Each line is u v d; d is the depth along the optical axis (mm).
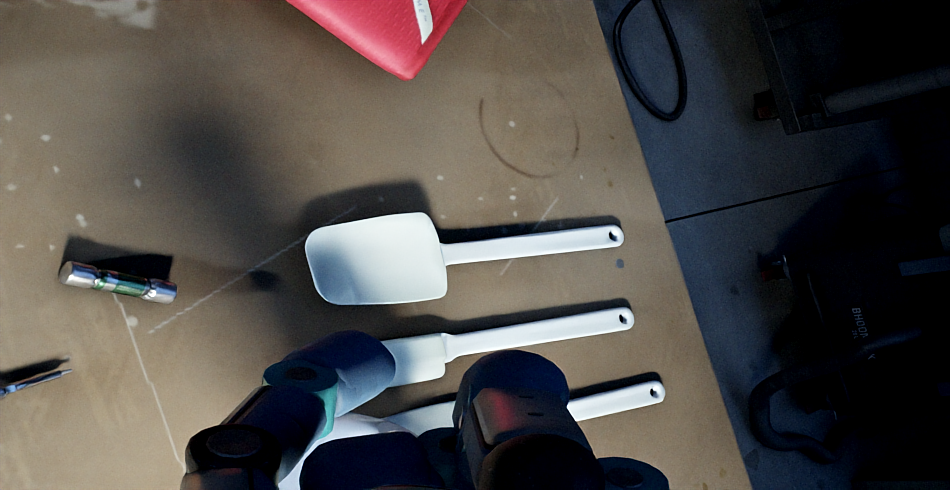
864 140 2649
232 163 672
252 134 684
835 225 2516
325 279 679
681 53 2293
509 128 813
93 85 628
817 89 2313
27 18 612
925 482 2278
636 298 862
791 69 2269
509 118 815
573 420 180
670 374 870
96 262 611
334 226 687
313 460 212
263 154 686
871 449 2449
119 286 603
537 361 205
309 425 226
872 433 2405
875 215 2621
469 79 798
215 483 200
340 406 240
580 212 842
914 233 2058
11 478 565
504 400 189
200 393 634
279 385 232
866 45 2390
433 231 731
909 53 2315
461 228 770
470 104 794
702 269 2214
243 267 664
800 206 2448
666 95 2241
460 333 753
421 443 217
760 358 2274
